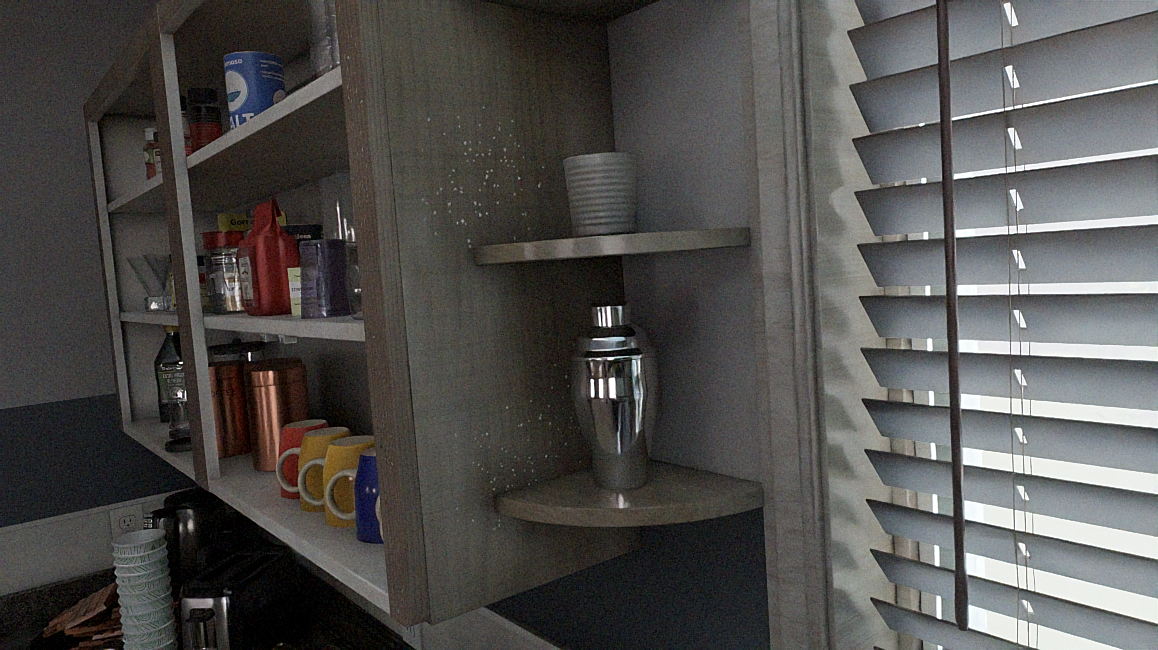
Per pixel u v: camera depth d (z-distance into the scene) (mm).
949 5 624
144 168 1953
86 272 1899
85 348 1901
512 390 807
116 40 1928
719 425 808
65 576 1884
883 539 769
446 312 759
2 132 1794
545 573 837
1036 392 624
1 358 1801
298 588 1668
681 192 816
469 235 773
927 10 637
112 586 1670
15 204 1811
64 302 1873
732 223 769
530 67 813
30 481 1838
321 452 1078
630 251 703
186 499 1903
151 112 1922
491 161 787
